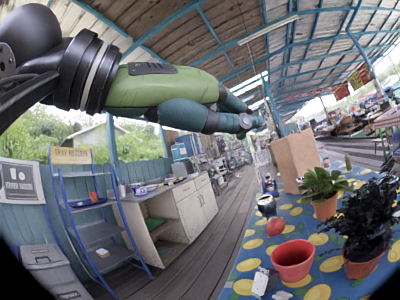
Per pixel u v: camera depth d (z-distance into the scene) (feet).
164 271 2.676
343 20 7.082
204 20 6.020
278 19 7.150
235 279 0.729
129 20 4.703
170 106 0.348
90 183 3.605
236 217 6.408
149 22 5.194
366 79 12.716
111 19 4.244
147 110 0.342
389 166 0.348
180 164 7.676
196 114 0.374
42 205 1.610
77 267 1.220
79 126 41.771
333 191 1.243
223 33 7.423
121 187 4.104
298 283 0.433
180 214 4.696
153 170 6.834
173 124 0.366
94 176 3.708
